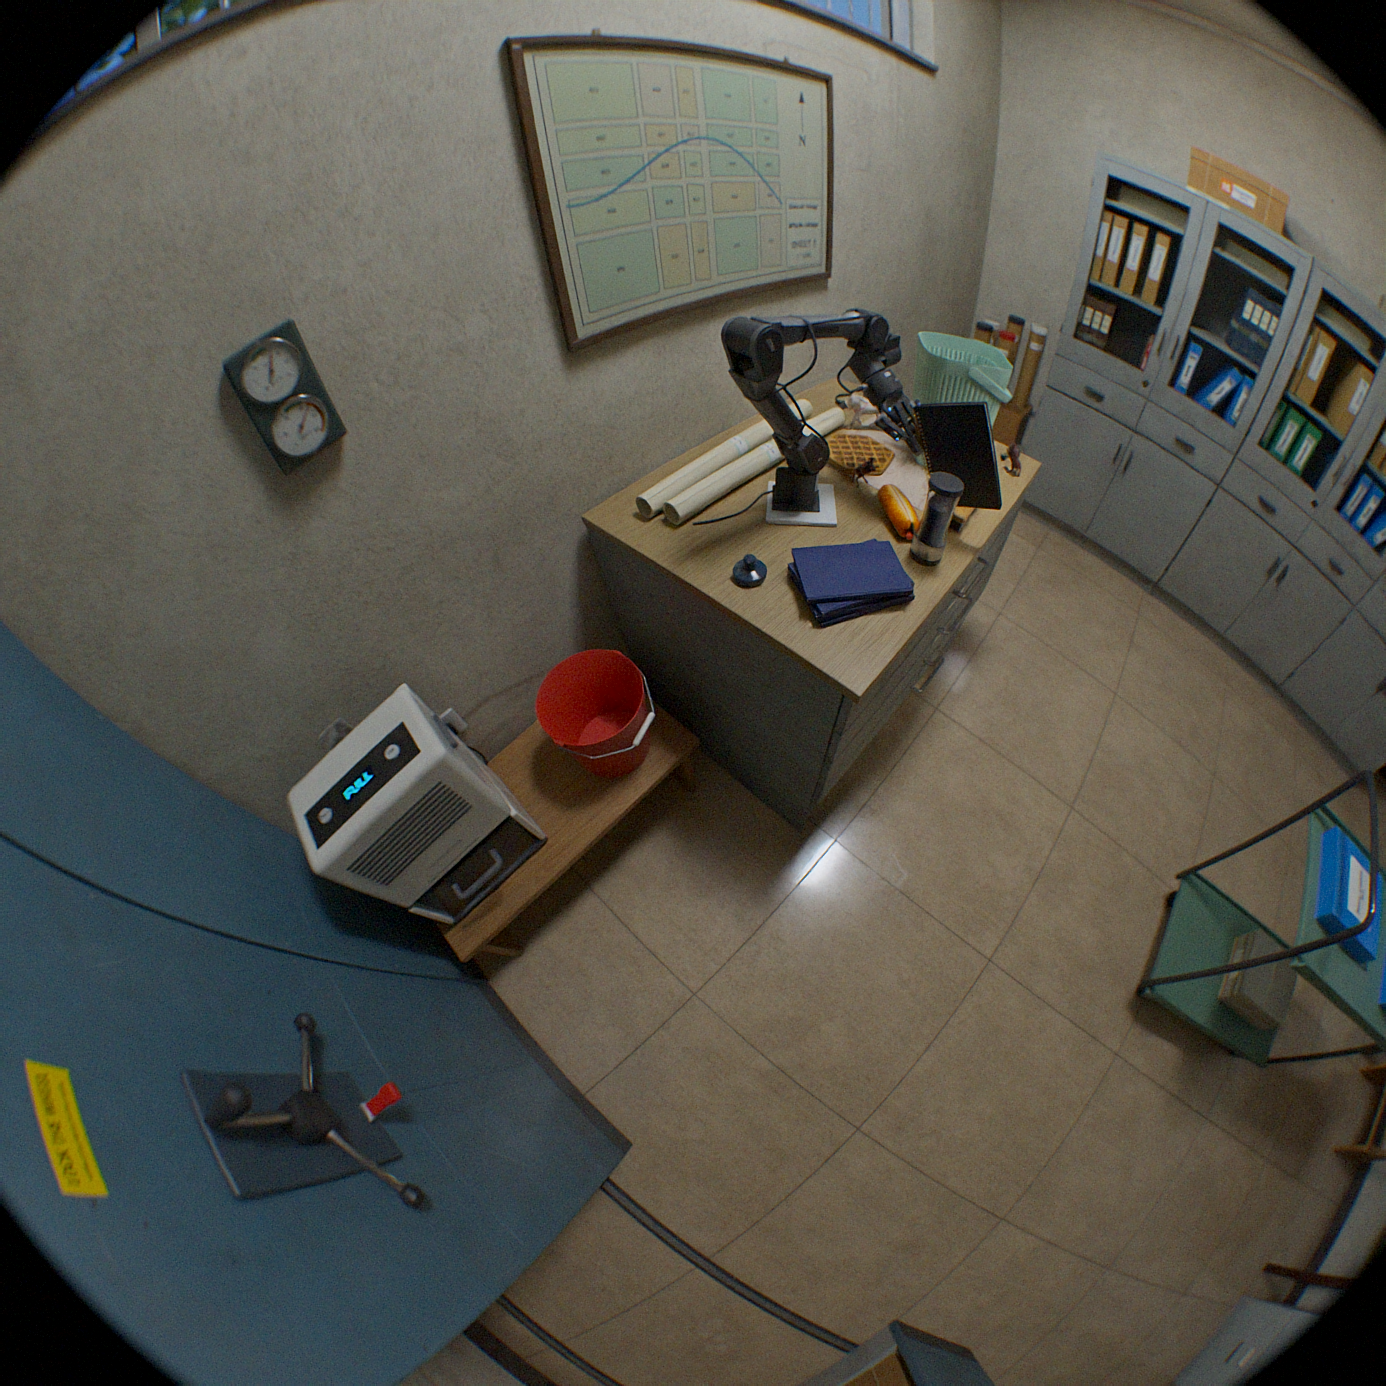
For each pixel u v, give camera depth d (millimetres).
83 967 160
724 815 1470
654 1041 1118
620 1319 593
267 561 577
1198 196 522
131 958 239
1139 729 1472
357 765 707
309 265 363
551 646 1234
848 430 1181
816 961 1212
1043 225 1266
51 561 244
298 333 409
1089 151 810
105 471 277
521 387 761
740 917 1298
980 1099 924
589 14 264
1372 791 366
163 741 521
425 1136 470
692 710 1383
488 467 817
